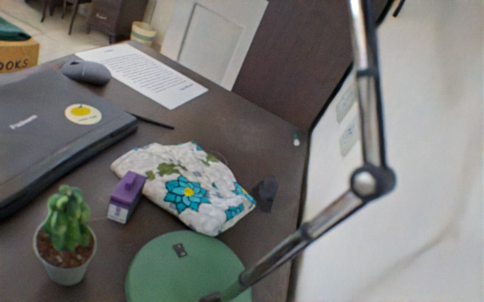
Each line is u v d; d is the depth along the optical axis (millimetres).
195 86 810
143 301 279
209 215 390
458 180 207
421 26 448
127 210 347
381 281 239
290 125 888
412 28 493
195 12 1614
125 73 692
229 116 752
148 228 375
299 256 474
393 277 226
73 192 222
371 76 159
